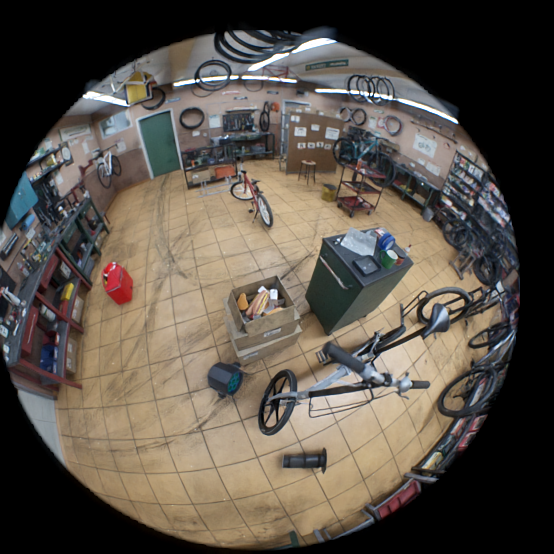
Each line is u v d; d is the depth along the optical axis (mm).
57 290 1515
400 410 1080
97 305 1787
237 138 3975
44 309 1155
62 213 1680
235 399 1278
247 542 410
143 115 2731
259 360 1470
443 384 1107
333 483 787
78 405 1035
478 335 1215
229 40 735
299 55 1228
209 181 3548
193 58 1161
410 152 2872
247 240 2361
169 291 1899
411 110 1908
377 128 3349
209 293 1877
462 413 563
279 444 1052
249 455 1001
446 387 1044
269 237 2392
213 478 861
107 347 1478
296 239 2367
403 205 3379
